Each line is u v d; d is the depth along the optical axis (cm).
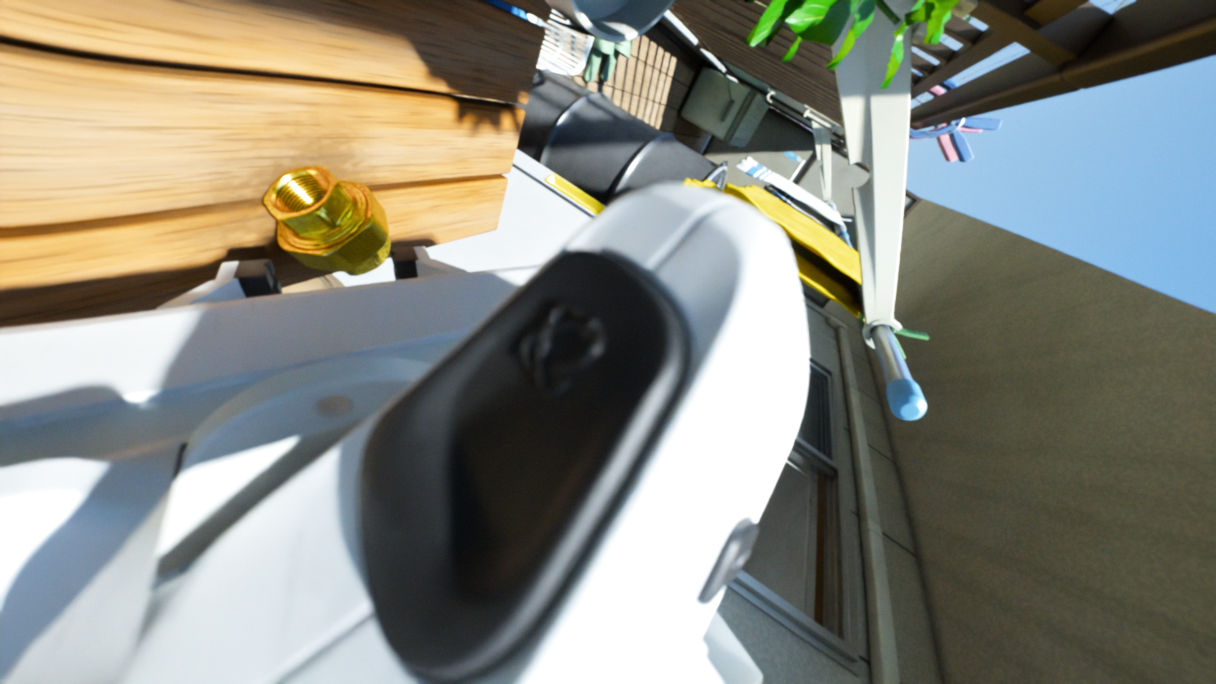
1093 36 27.7
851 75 38.2
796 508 252.3
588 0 15.3
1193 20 18.8
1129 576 82.7
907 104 37.1
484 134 25.5
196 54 11.1
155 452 5.4
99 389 6.0
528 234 65.6
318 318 9.3
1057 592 95.1
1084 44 28.1
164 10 9.9
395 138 19.9
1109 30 26.3
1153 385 103.3
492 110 24.7
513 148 28.9
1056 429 126.5
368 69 16.5
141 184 11.8
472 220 30.1
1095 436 111.8
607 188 111.3
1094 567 90.7
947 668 108.3
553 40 105.0
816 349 269.6
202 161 13.0
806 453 170.7
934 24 8.7
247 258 16.7
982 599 113.4
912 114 87.6
